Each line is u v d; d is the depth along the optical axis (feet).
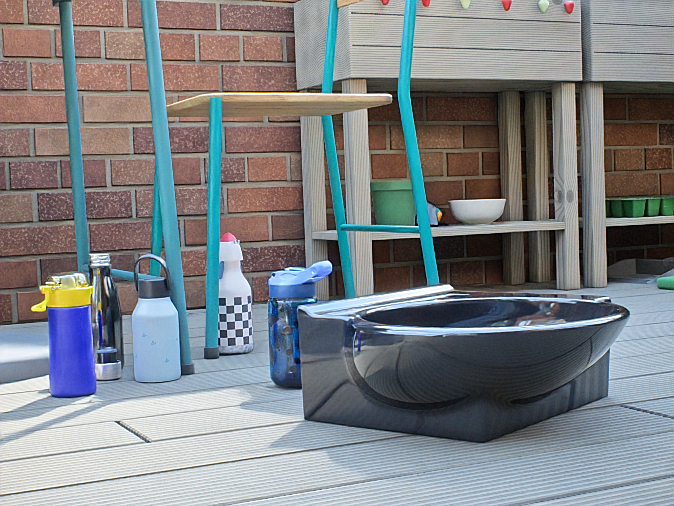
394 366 3.944
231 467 3.750
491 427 3.986
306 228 9.415
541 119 10.324
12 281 8.453
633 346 6.167
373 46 8.545
